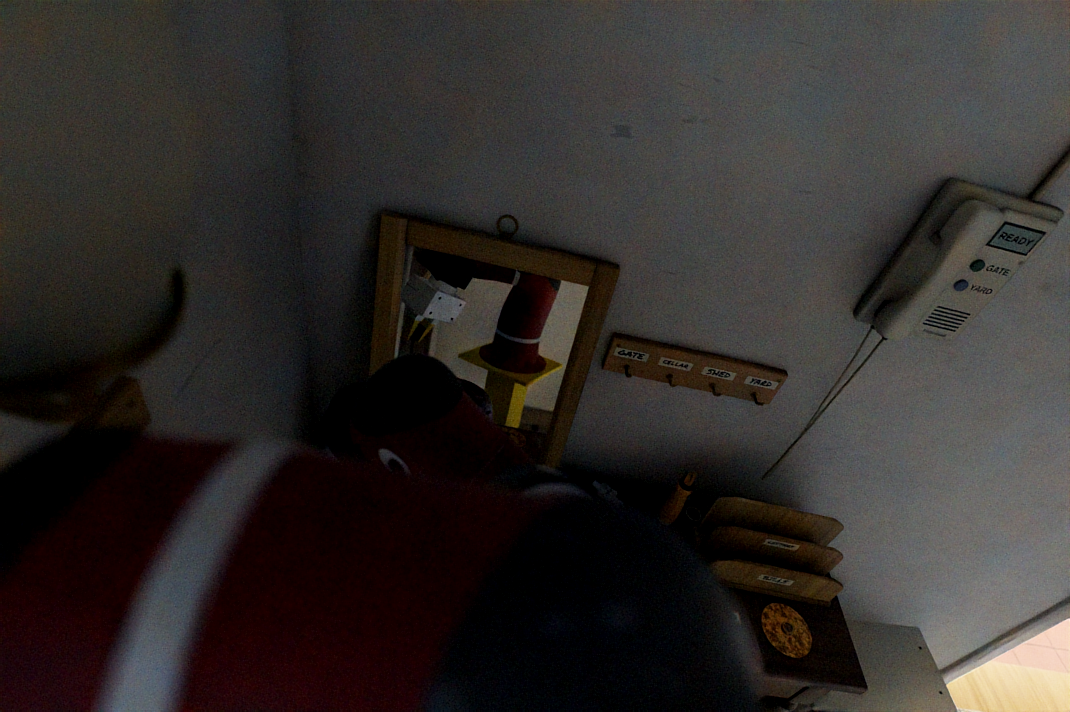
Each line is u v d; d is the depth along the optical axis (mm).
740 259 812
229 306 646
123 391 466
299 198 779
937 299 765
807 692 982
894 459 1079
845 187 736
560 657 134
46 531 127
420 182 756
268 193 686
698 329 897
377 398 525
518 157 728
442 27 635
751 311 870
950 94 658
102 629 119
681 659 142
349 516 147
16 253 158
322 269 853
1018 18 607
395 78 672
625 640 139
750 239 790
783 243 792
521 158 729
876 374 942
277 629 126
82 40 145
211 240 579
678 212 768
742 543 989
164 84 176
